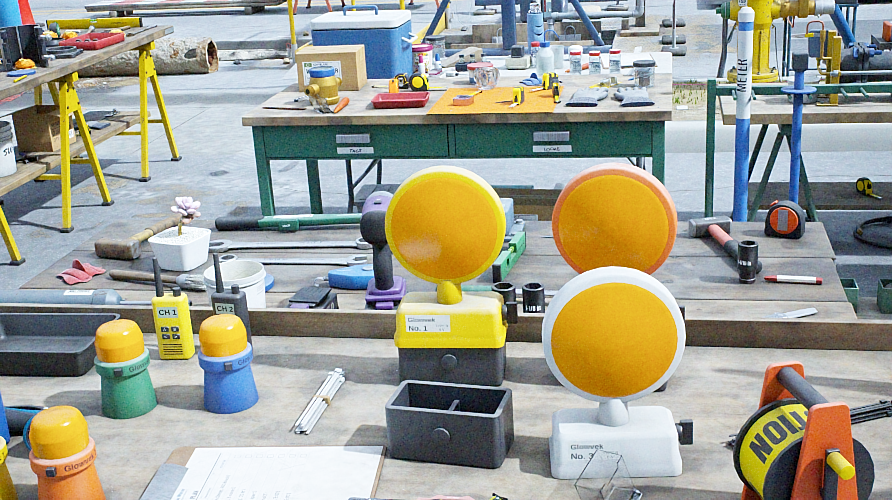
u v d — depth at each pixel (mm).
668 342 1489
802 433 1313
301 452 1635
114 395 1768
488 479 1544
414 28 11009
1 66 5536
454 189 1727
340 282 2420
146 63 6412
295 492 1533
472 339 1777
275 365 1932
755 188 4954
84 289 2524
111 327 1756
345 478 1560
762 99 4711
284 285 2465
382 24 4628
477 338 1776
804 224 2563
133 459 1653
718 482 1504
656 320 1476
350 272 2418
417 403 1663
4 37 5319
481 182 1731
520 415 1712
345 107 4079
